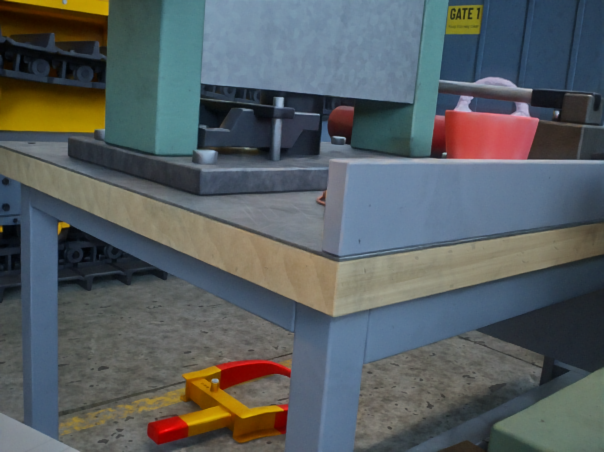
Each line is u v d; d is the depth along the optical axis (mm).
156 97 640
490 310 611
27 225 892
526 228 564
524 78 5191
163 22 625
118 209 621
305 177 672
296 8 735
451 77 5696
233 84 699
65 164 723
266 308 514
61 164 720
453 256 495
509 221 541
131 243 671
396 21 852
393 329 513
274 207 567
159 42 629
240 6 684
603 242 687
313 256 425
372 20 821
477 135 727
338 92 808
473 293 584
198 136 688
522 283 644
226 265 497
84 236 3320
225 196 601
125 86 685
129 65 675
